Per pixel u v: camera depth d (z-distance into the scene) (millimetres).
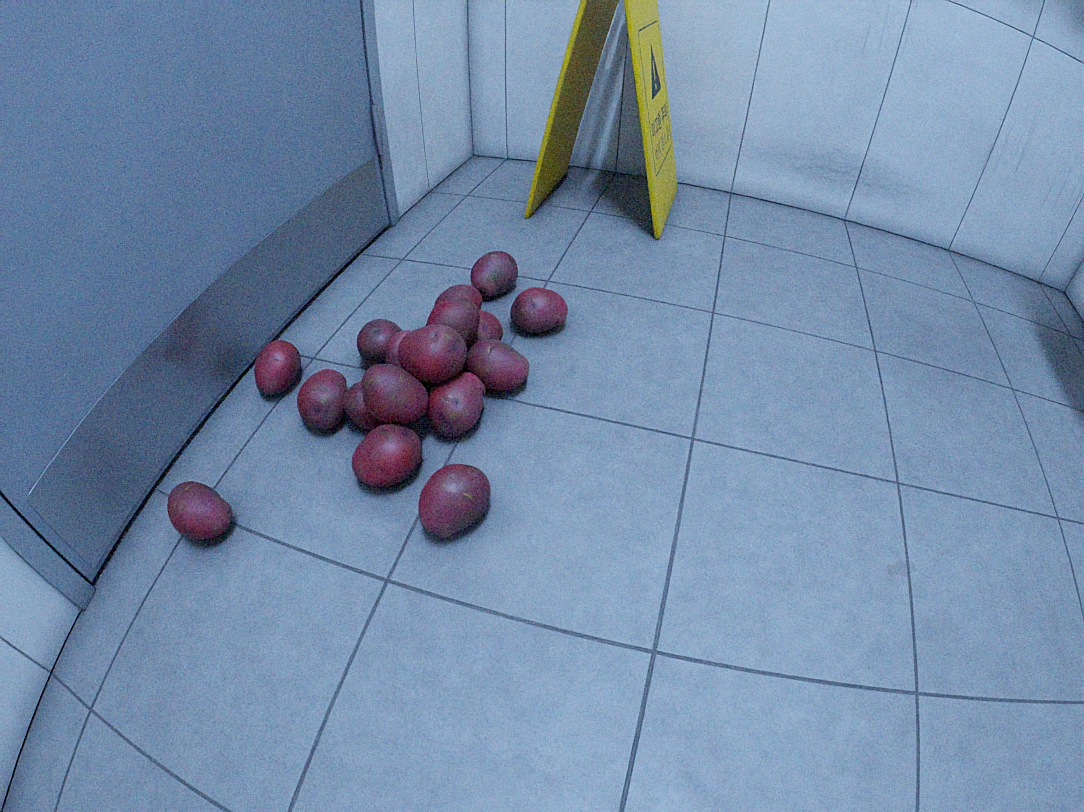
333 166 808
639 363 826
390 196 1009
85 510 453
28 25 194
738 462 715
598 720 484
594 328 872
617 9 1010
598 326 877
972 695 515
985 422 823
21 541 348
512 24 1065
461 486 566
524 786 435
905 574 619
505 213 1118
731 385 813
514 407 742
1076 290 1177
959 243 1237
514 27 1070
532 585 573
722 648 545
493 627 536
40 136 276
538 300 807
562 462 688
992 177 1087
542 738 467
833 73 1023
